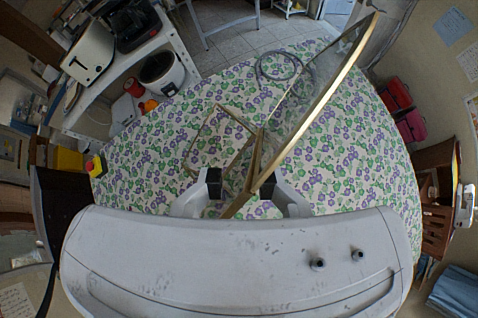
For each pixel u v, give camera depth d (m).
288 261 0.053
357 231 0.060
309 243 0.058
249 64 0.513
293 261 0.052
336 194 0.422
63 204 0.687
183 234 0.061
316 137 0.453
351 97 0.459
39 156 0.764
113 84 0.713
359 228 0.061
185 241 0.058
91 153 1.068
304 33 1.329
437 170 0.668
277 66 0.502
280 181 0.100
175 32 0.378
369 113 0.444
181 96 0.519
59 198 0.644
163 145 0.498
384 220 0.062
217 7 1.530
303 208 0.081
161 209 0.467
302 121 0.072
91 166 0.441
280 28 1.364
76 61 0.239
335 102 0.462
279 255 0.055
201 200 0.098
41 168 0.592
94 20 0.225
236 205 0.092
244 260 0.053
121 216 0.064
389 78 0.971
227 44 1.381
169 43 0.704
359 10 0.316
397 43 0.606
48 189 0.525
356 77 0.468
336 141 0.444
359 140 0.436
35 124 1.246
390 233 0.055
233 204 0.092
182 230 0.062
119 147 0.519
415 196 0.373
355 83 0.465
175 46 0.429
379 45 0.751
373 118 0.440
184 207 0.080
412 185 0.383
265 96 0.488
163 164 0.488
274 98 0.484
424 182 0.594
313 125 0.459
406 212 0.372
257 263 0.052
